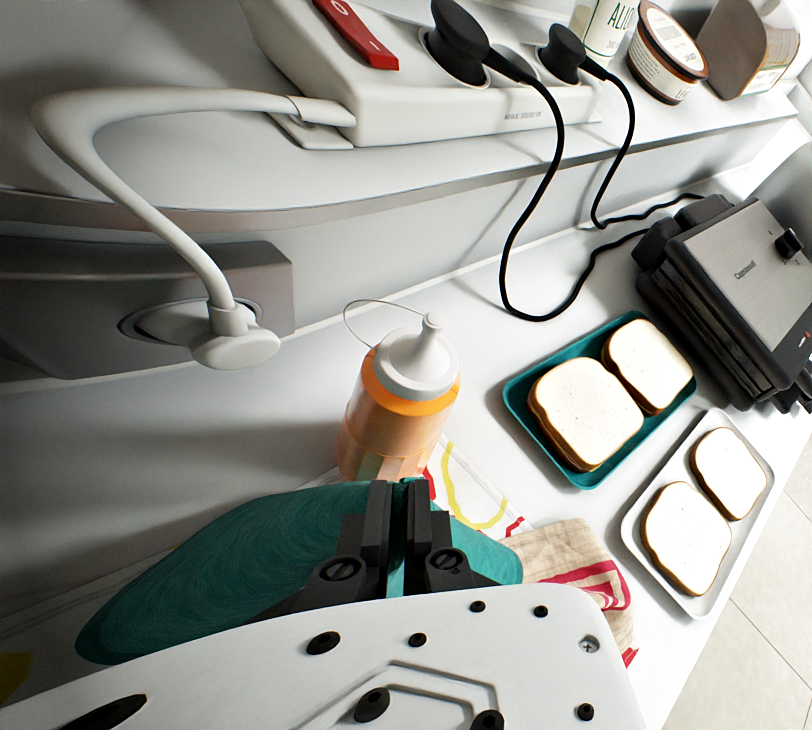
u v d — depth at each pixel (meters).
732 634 1.555
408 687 0.088
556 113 0.374
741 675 1.508
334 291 0.357
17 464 0.288
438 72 0.323
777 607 1.722
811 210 0.769
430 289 0.452
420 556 0.143
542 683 0.096
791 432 0.706
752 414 0.668
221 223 0.252
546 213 0.515
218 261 0.261
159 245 0.253
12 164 0.226
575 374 0.473
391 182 0.311
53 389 0.303
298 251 0.300
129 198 0.222
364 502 0.178
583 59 0.406
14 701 0.264
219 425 0.319
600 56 0.480
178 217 0.242
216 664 0.089
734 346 0.589
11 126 0.232
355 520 0.154
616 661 0.108
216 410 0.322
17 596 0.273
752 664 1.551
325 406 0.357
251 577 0.218
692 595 0.468
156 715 0.083
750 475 0.586
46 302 0.242
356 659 0.091
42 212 0.227
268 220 0.263
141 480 0.297
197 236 0.259
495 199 0.415
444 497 0.379
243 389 0.334
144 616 0.241
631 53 0.575
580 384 0.471
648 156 0.589
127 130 0.248
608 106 0.520
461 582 0.134
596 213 0.626
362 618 0.099
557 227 0.570
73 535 0.283
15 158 0.227
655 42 0.541
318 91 0.290
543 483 0.436
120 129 0.247
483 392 0.439
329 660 0.090
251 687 0.085
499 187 0.403
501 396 0.448
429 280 0.451
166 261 0.251
